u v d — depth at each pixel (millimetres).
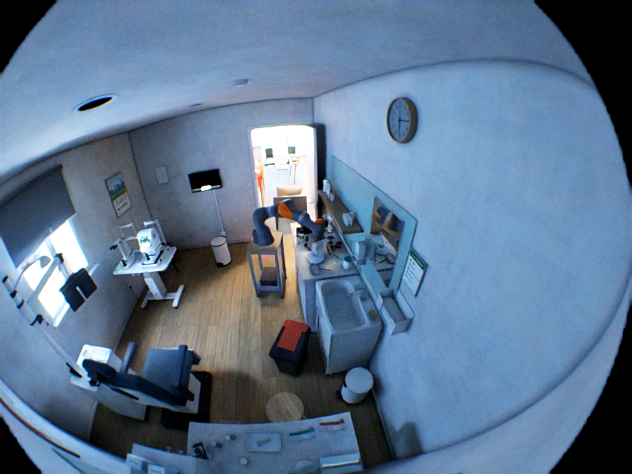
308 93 2348
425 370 974
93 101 548
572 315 218
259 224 2485
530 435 113
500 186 493
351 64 855
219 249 3439
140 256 2552
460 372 692
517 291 449
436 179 834
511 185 445
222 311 2781
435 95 682
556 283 295
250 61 747
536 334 347
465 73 475
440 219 852
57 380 976
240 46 537
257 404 1747
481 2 103
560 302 272
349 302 1917
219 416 1616
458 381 694
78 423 963
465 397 623
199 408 1645
